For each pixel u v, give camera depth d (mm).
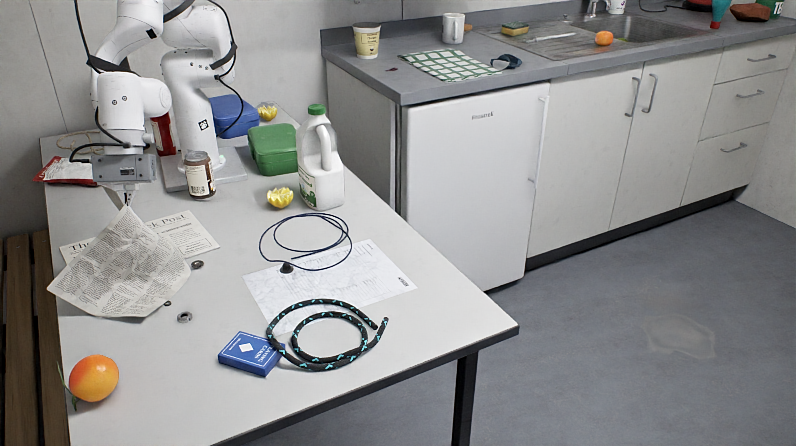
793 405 1916
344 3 2171
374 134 1995
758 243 2738
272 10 2059
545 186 2262
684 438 1804
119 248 1129
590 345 2151
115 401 952
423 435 1808
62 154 1757
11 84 1791
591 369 2049
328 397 961
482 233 2194
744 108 2662
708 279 2498
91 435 895
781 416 1878
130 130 1085
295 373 1006
